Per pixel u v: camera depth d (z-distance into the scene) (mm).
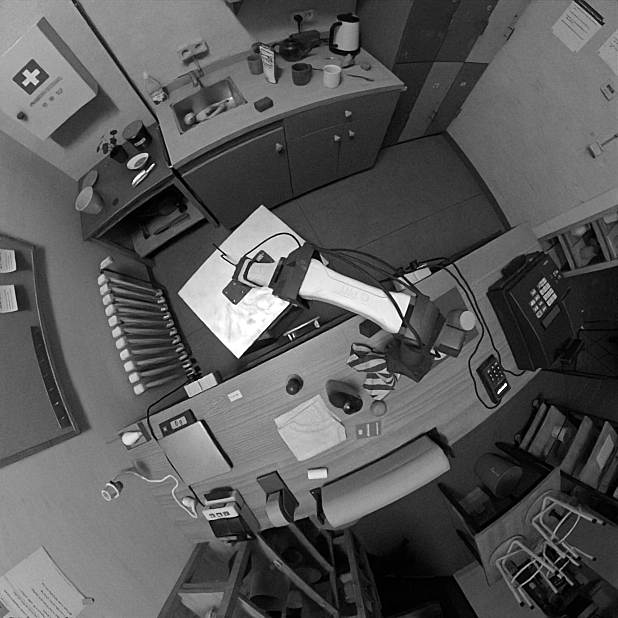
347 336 782
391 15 628
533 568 992
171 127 865
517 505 921
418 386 771
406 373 514
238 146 962
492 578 851
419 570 1527
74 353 723
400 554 1440
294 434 743
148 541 548
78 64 417
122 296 1167
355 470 749
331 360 777
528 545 870
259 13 649
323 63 896
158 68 718
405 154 1805
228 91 976
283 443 757
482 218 1769
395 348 555
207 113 941
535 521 873
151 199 1521
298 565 1093
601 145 588
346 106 964
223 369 1679
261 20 695
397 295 394
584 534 1069
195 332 1696
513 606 735
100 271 1009
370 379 754
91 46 400
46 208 726
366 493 603
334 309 1710
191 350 1687
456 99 1290
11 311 452
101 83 600
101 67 526
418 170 1794
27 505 251
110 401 813
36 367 505
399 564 1411
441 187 1784
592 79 395
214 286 822
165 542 610
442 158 1808
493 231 1762
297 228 1750
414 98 1205
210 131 860
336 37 804
